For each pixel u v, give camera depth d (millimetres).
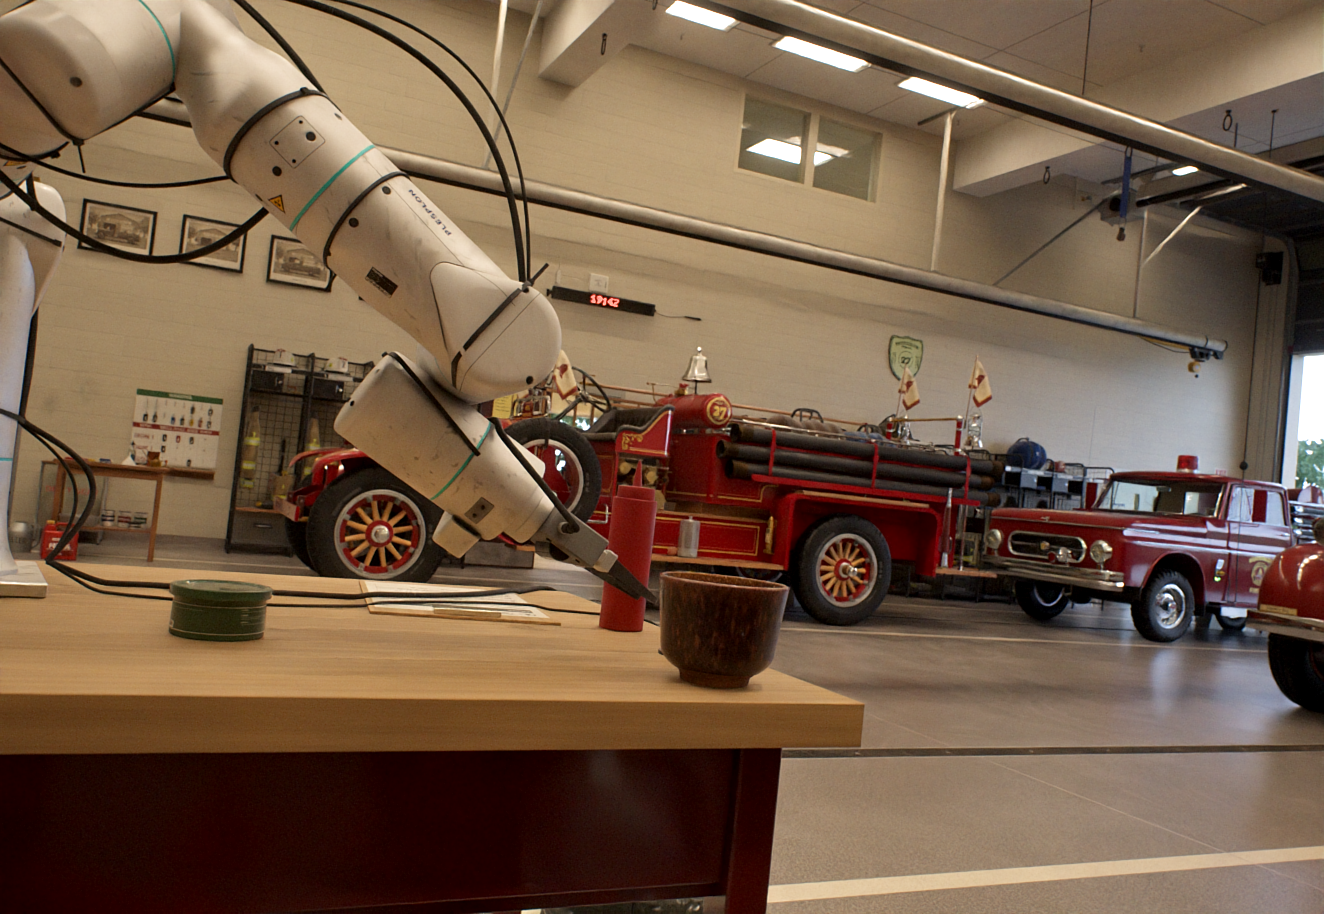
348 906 837
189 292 10760
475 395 977
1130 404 16414
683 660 965
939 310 14823
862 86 13346
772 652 984
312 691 781
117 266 10481
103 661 808
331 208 875
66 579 1234
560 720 845
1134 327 15146
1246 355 17531
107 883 765
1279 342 17253
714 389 13330
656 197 12962
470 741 814
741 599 949
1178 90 11623
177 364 10720
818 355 13981
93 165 10384
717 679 971
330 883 831
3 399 1104
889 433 11555
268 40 11055
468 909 896
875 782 4129
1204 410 17119
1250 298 17558
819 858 3159
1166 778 4742
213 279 10854
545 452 8767
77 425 10348
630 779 939
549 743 841
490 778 885
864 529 9733
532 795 900
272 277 11083
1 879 737
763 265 13612
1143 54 11681
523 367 916
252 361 10504
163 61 848
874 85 13276
